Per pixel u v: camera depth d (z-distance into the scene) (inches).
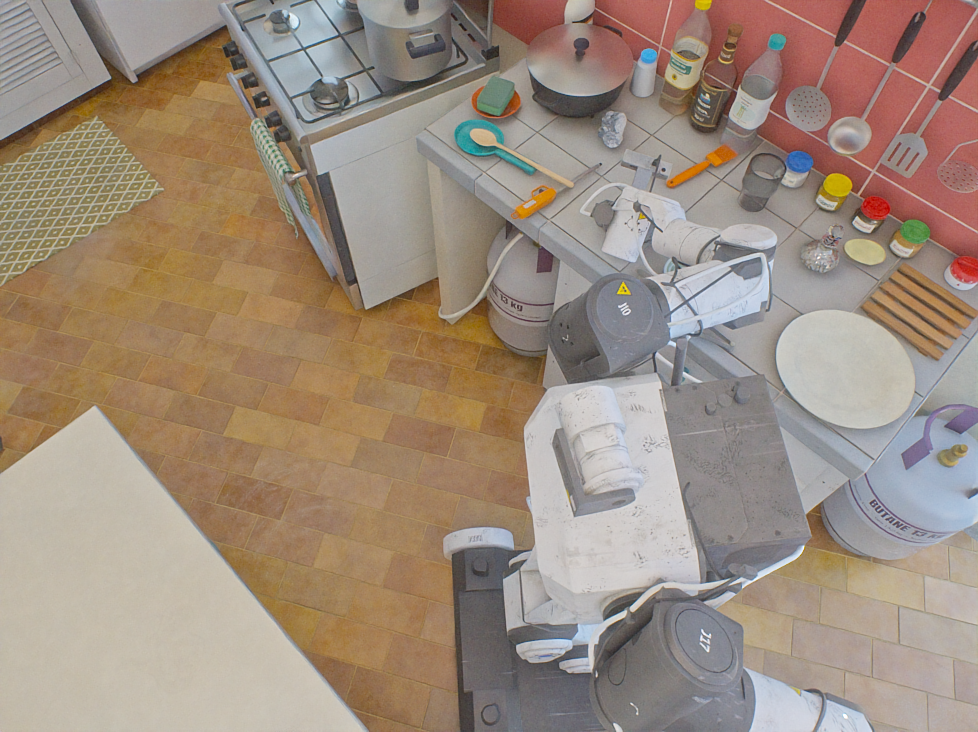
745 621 81.39
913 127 59.19
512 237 84.78
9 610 52.65
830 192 64.45
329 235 86.01
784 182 67.08
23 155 115.88
